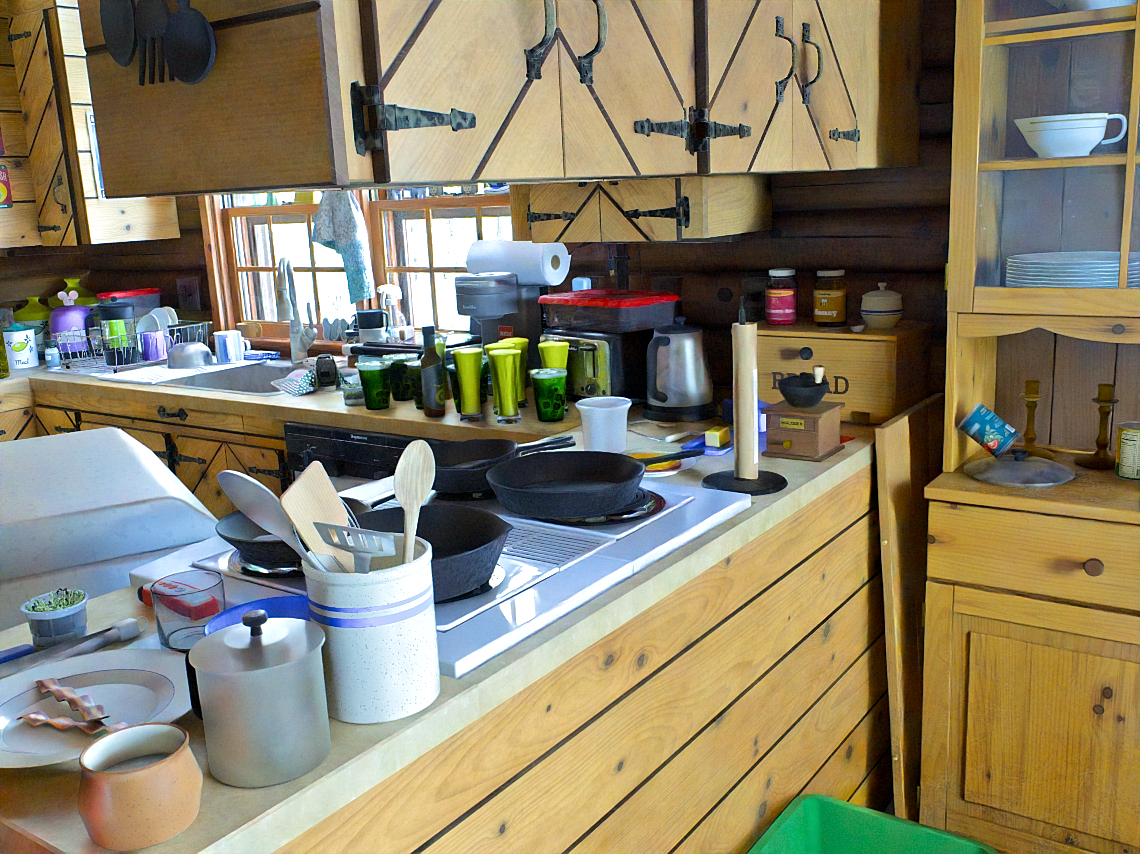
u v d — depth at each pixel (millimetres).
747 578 1752
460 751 1178
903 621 2250
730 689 1737
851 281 2584
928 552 2134
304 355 3632
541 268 2873
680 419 2449
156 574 1555
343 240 3415
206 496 3191
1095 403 2291
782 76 1747
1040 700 2068
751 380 1869
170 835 915
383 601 1082
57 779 1031
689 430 2375
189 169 1123
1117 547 1928
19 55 3708
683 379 2446
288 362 3672
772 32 1703
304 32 987
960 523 2084
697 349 2455
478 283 2818
